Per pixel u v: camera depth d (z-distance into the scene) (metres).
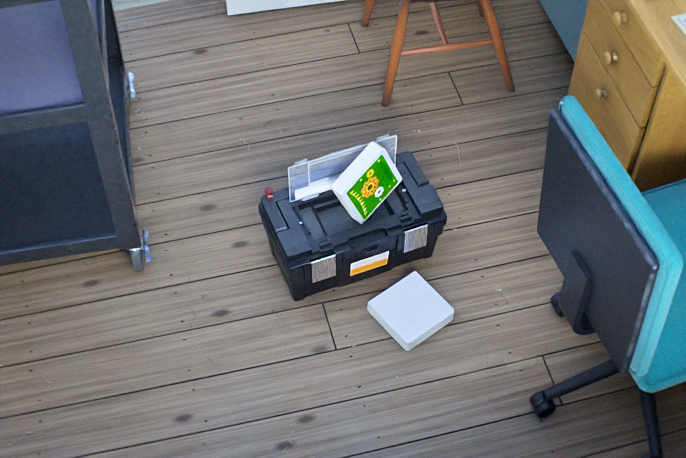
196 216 2.975
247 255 2.894
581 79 2.894
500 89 3.278
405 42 3.406
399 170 2.799
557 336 2.734
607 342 2.125
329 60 3.354
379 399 2.626
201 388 2.644
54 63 2.396
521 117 3.205
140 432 2.568
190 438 2.559
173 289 2.826
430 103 3.239
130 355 2.701
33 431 2.566
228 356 2.701
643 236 1.844
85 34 2.143
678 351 2.169
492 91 3.272
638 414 2.592
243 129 3.175
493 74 3.318
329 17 3.479
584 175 1.956
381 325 2.758
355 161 2.649
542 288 2.826
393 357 2.699
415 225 2.722
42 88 2.347
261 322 2.763
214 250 2.904
